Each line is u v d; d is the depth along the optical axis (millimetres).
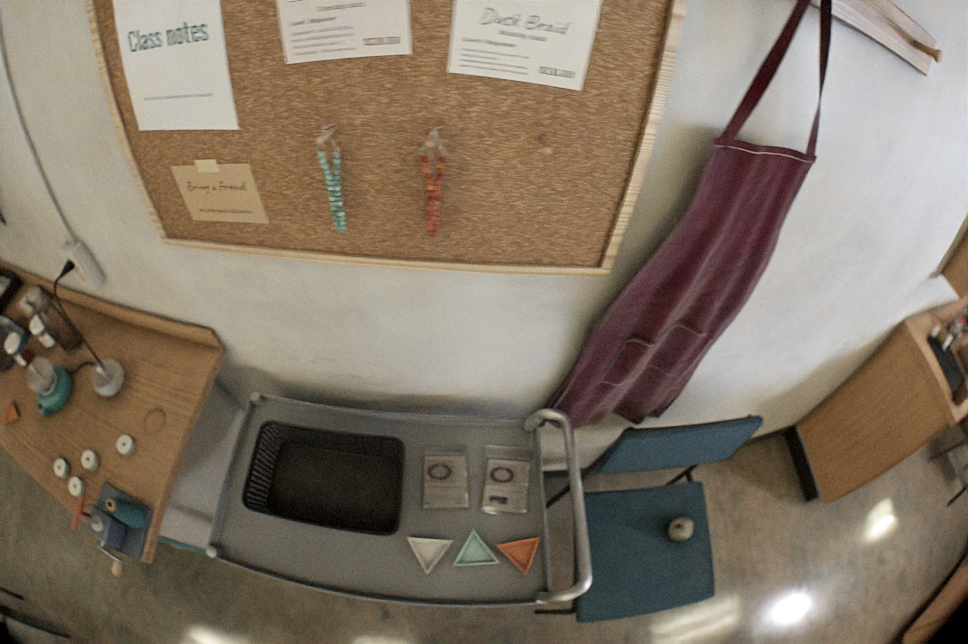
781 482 1072
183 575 691
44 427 408
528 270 537
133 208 514
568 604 823
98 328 688
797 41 333
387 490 618
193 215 502
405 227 503
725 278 512
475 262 536
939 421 435
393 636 707
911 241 527
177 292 645
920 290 659
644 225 508
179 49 350
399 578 471
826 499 832
